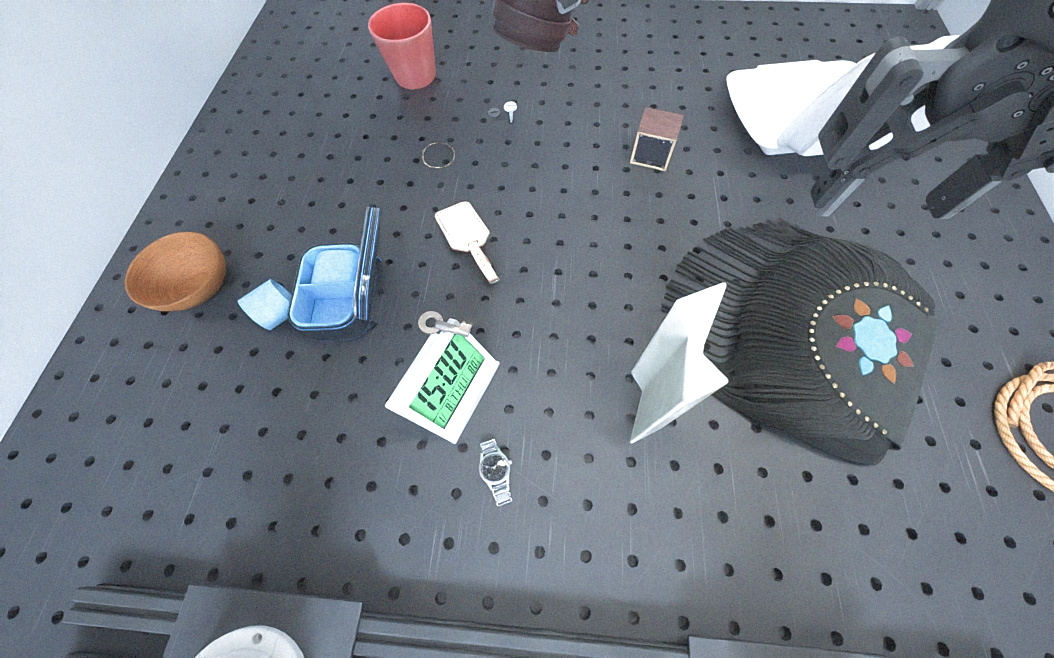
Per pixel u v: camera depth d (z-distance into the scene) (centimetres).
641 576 42.7
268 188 66.1
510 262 59.1
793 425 46.3
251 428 50.1
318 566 43.8
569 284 57.4
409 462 48.0
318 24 84.3
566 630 40.9
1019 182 63.0
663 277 58.3
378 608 42.1
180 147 70.5
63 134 54.3
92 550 44.9
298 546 44.6
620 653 37.6
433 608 41.9
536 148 68.4
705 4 84.0
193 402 51.6
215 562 44.1
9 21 48.5
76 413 51.9
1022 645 39.6
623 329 54.3
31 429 50.7
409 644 38.6
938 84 19.6
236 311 56.9
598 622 41.1
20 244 50.7
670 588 42.2
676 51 78.2
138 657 40.8
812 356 47.5
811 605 41.3
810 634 40.3
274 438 49.5
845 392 45.6
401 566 43.6
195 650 38.0
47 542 45.4
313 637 38.2
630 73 75.7
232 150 69.9
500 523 45.1
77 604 40.7
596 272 58.1
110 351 54.8
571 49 79.3
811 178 64.3
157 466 48.5
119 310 57.4
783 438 48.1
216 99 75.4
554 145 68.6
